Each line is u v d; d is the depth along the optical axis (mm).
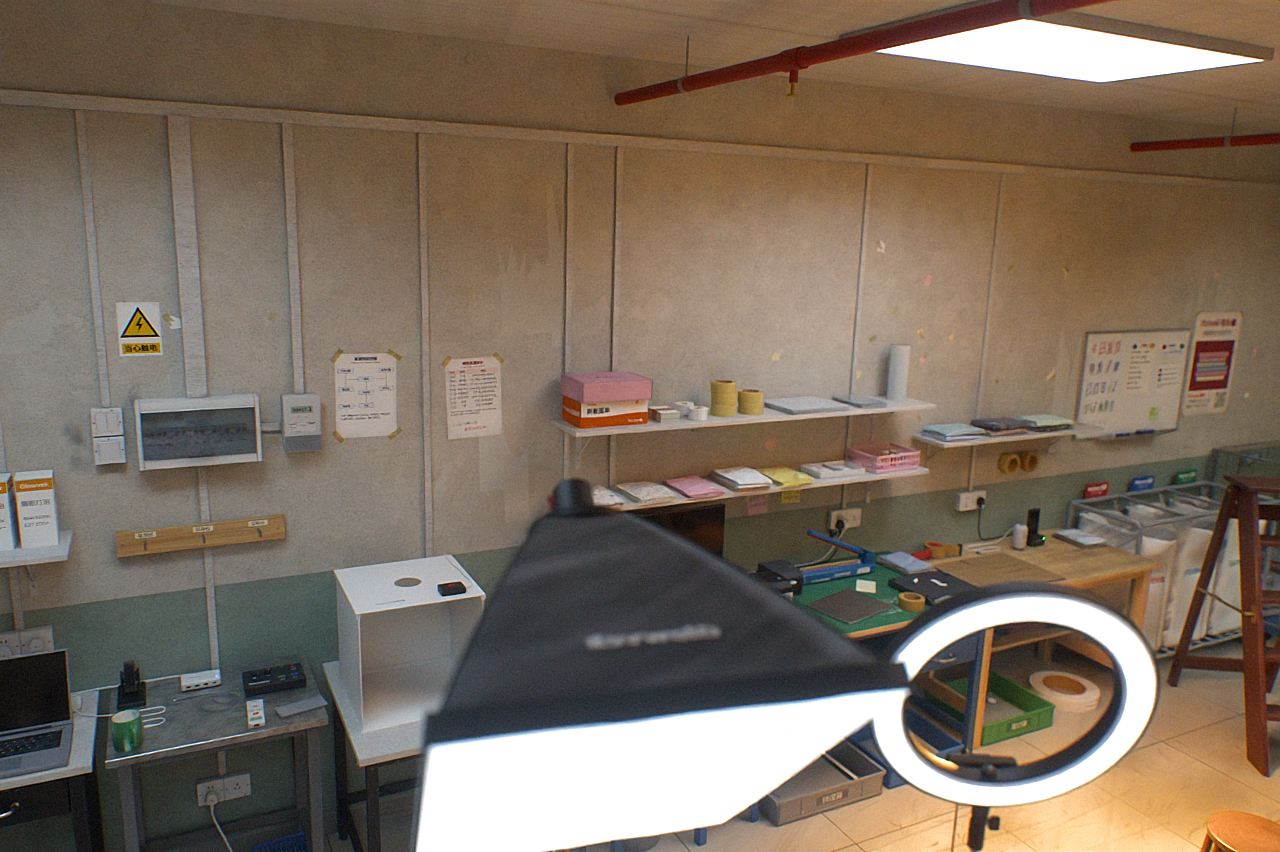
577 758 1011
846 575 4225
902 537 4655
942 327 4500
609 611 1110
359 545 3438
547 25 2986
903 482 4585
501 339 3525
